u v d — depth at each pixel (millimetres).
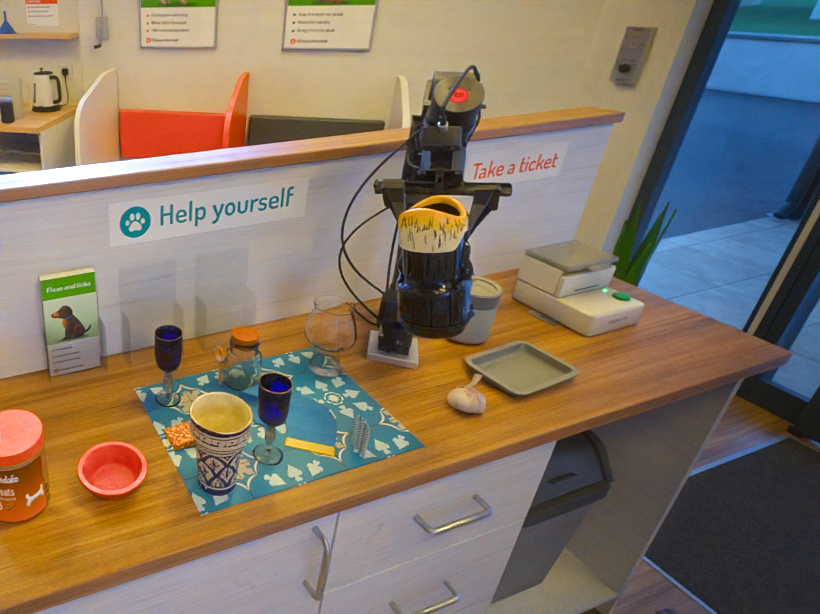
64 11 3323
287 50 3046
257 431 954
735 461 2016
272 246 1180
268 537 850
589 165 1388
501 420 967
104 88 3224
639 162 2550
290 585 926
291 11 2940
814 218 2033
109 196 1015
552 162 1341
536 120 1280
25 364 1107
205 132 3319
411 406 1003
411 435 938
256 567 873
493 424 959
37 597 708
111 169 1021
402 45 2867
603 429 1463
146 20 3190
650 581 1633
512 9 2664
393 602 1059
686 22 2286
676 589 1611
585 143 1351
